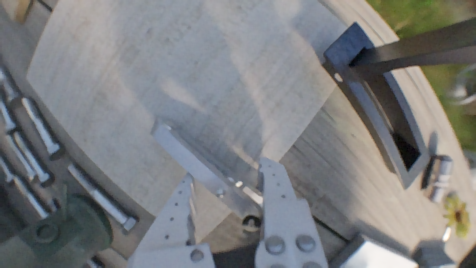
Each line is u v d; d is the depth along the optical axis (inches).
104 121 5.07
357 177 4.89
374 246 4.62
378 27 3.99
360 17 4.01
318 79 4.46
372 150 4.71
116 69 4.76
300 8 4.12
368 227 5.20
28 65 4.98
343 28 4.11
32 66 4.93
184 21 4.41
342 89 4.29
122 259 6.25
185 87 4.74
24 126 5.52
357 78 3.48
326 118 4.67
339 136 4.72
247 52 4.48
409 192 4.85
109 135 5.14
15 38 4.79
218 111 4.80
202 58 4.58
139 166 5.23
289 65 4.46
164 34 4.51
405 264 4.77
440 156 4.01
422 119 4.35
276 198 2.89
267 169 3.91
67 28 4.58
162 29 4.48
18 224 6.43
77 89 4.96
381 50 2.66
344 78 3.49
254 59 4.50
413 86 4.19
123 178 5.37
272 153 4.89
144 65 4.70
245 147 4.91
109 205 5.12
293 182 5.05
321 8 4.06
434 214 4.94
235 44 4.46
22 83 5.15
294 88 4.56
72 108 5.09
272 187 3.22
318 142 4.80
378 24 3.97
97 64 4.76
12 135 5.21
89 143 5.26
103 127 5.11
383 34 4.02
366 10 3.93
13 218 6.39
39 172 5.18
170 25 4.45
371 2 28.67
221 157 5.00
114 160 5.28
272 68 4.51
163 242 2.16
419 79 4.12
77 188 5.73
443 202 4.81
